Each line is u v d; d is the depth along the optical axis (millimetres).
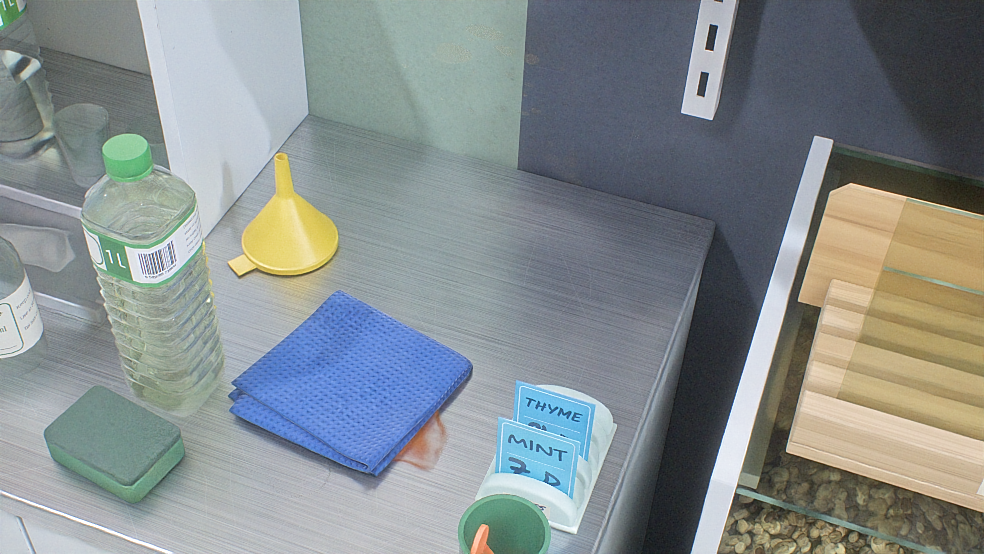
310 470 989
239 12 1129
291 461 995
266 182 1251
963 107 1058
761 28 1077
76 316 1099
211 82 1115
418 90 1268
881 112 1089
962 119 1066
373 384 1041
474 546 754
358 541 941
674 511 1581
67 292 1121
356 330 1086
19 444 999
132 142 872
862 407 821
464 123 1274
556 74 1190
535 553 882
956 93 1051
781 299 963
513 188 1257
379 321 1093
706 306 1322
